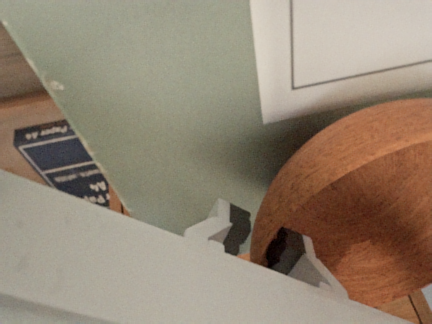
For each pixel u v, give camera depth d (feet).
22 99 2.573
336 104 0.475
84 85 0.380
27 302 0.219
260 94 0.437
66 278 0.242
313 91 0.450
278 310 0.335
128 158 0.471
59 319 0.230
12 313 0.217
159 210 0.566
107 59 0.364
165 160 0.487
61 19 0.327
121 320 0.243
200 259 0.324
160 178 0.512
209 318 0.285
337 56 0.419
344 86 0.455
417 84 0.478
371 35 0.407
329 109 0.479
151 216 0.573
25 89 2.585
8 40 2.313
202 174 0.524
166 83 0.399
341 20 0.385
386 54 0.431
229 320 0.294
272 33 0.380
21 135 2.556
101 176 2.921
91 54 0.357
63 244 0.258
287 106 0.460
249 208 0.613
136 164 0.482
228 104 0.439
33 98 2.493
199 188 0.546
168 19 0.347
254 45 0.387
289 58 0.407
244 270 0.347
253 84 0.424
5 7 0.311
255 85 0.426
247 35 0.377
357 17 0.387
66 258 0.252
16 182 0.274
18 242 0.241
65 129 2.561
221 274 0.326
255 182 0.563
